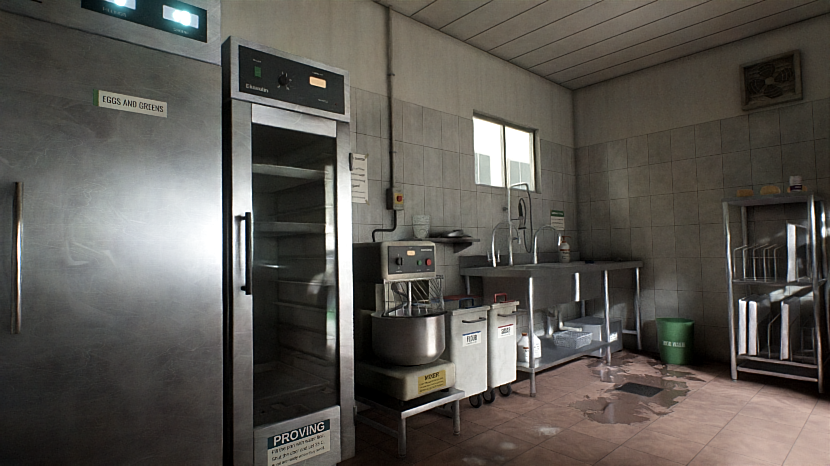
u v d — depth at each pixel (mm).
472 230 3657
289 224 1891
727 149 3827
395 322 2268
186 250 1497
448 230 3465
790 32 3530
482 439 2378
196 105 1540
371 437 2435
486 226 3782
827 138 3357
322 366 2075
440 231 3405
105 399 1329
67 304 1279
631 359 3994
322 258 2034
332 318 2016
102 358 1329
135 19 1434
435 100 3444
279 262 2424
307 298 2189
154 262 1432
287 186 2174
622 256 4475
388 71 3138
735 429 2434
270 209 2427
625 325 4445
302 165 2244
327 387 2033
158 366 1426
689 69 4056
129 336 1377
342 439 1902
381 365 2395
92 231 1327
